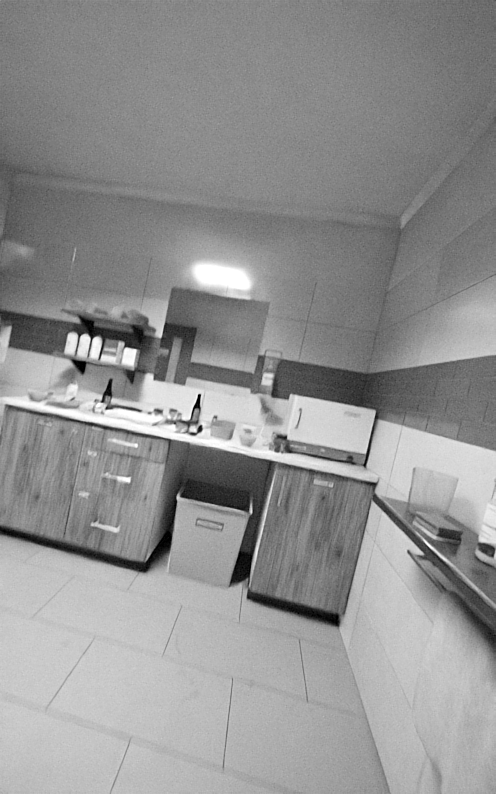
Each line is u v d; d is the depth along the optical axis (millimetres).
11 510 1797
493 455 844
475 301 1074
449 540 742
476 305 1064
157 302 2237
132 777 881
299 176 1783
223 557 1750
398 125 1353
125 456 1708
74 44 1263
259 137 1559
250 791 898
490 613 499
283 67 1201
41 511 1774
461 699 658
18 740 916
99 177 2162
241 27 1093
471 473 911
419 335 1438
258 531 1865
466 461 943
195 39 1160
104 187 2248
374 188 1767
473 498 882
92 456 1732
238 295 2166
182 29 1134
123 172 2054
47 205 2335
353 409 1706
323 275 2098
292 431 1737
